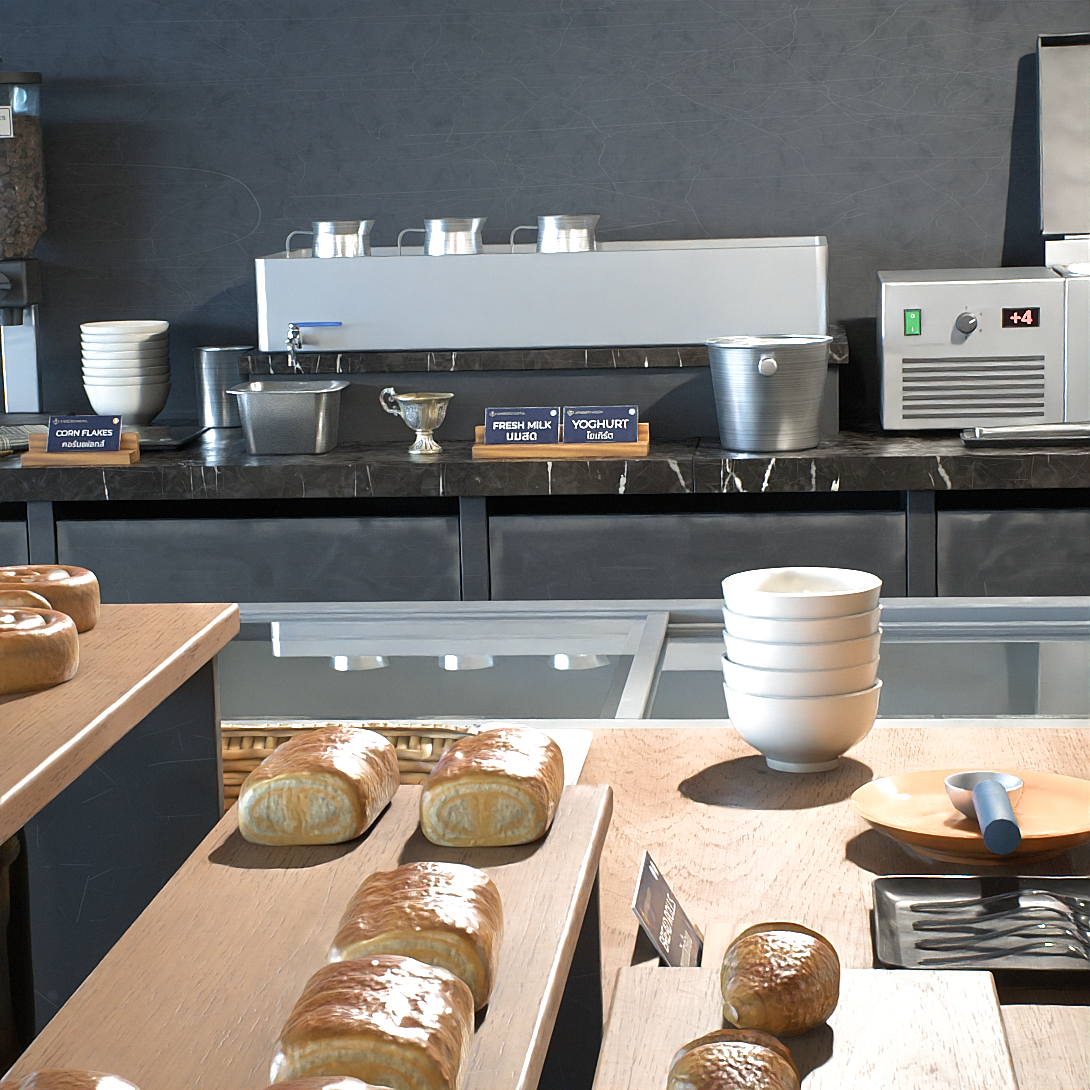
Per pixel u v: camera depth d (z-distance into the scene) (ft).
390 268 13.538
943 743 6.665
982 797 5.504
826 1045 3.830
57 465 13.019
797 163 14.522
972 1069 3.722
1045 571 12.592
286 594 13.010
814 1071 3.727
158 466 12.878
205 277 14.972
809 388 12.736
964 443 12.892
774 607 6.250
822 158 14.503
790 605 6.235
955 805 5.805
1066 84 14.105
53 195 14.996
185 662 3.827
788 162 14.526
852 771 6.399
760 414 12.714
